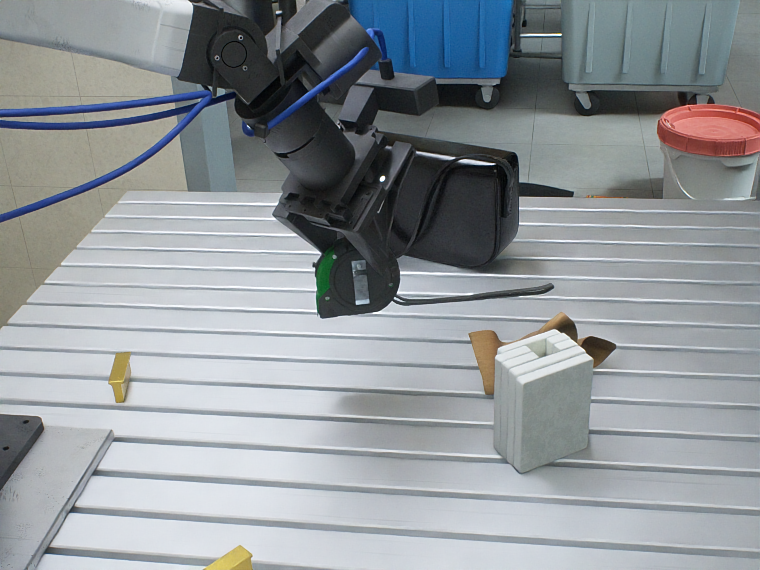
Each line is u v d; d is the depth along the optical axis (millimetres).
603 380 959
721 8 3442
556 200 1344
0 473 840
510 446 843
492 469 849
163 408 956
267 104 773
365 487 839
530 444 831
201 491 841
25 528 792
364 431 905
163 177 1995
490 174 1105
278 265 1210
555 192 3127
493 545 767
